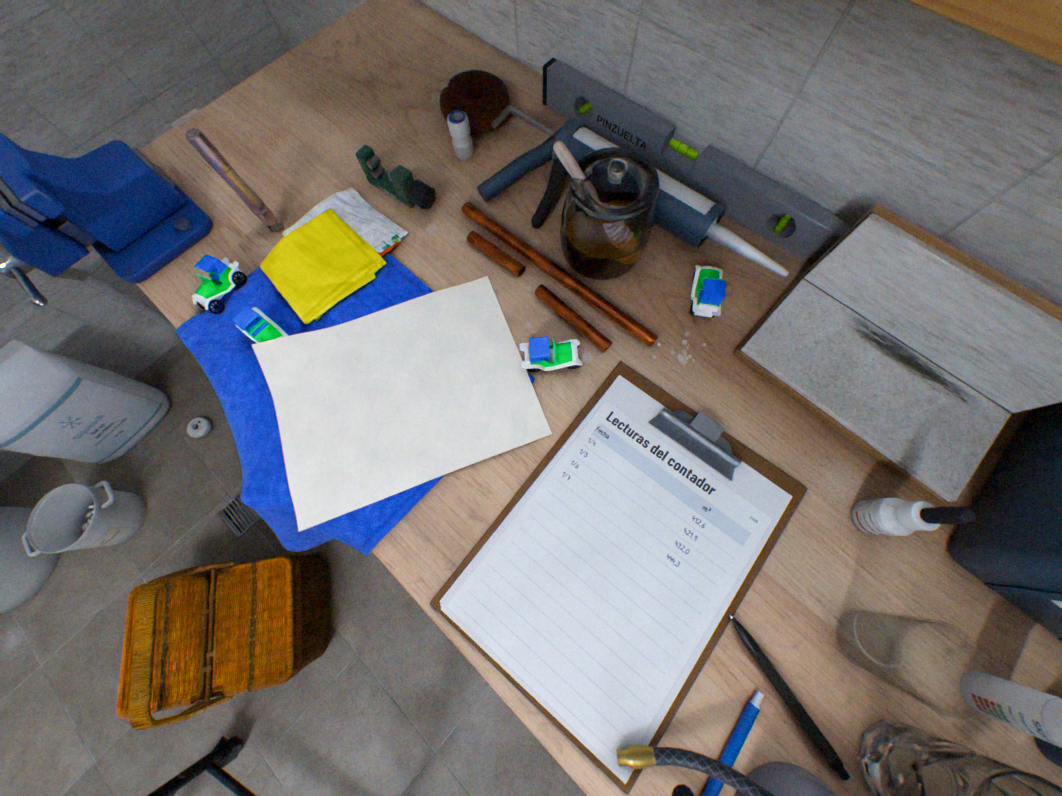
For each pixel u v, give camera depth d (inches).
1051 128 12.15
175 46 39.18
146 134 41.70
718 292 16.87
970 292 13.77
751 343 17.01
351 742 42.63
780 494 15.66
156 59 38.80
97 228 18.76
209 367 18.34
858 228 14.83
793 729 13.46
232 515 50.48
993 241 14.99
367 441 16.91
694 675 13.94
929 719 13.41
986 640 14.04
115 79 37.67
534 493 16.02
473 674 44.14
